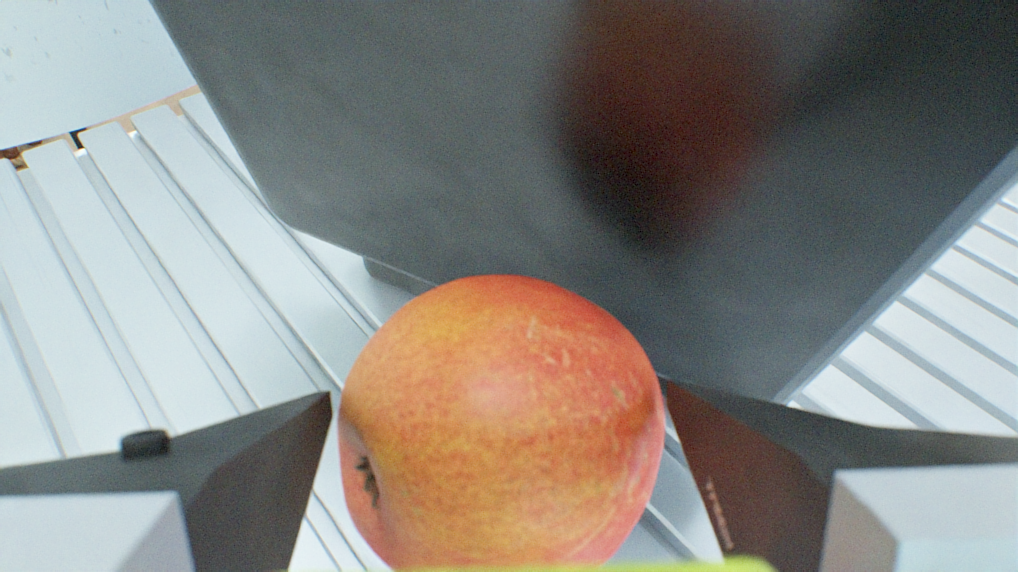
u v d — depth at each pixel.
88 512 0.063
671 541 0.261
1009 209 0.413
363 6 0.134
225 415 0.283
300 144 0.195
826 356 0.163
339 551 0.257
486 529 0.104
